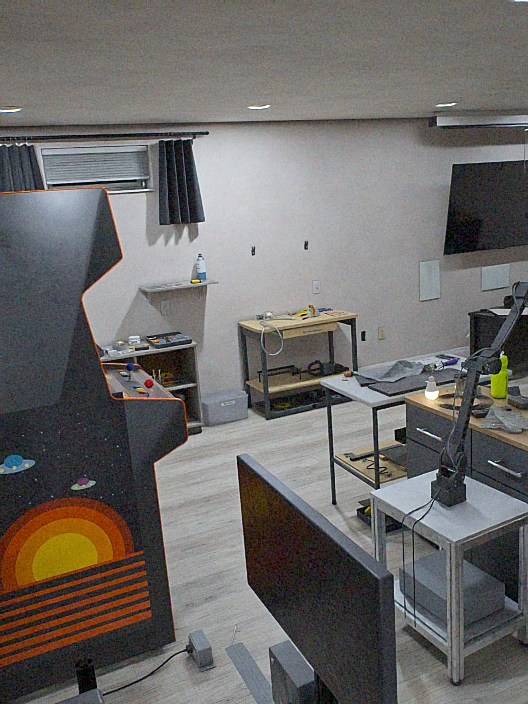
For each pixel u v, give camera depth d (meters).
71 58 2.630
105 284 4.837
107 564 2.345
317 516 1.234
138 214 4.848
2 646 2.235
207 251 5.128
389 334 6.019
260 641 2.545
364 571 1.058
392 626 1.048
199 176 4.994
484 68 3.562
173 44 2.530
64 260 2.096
